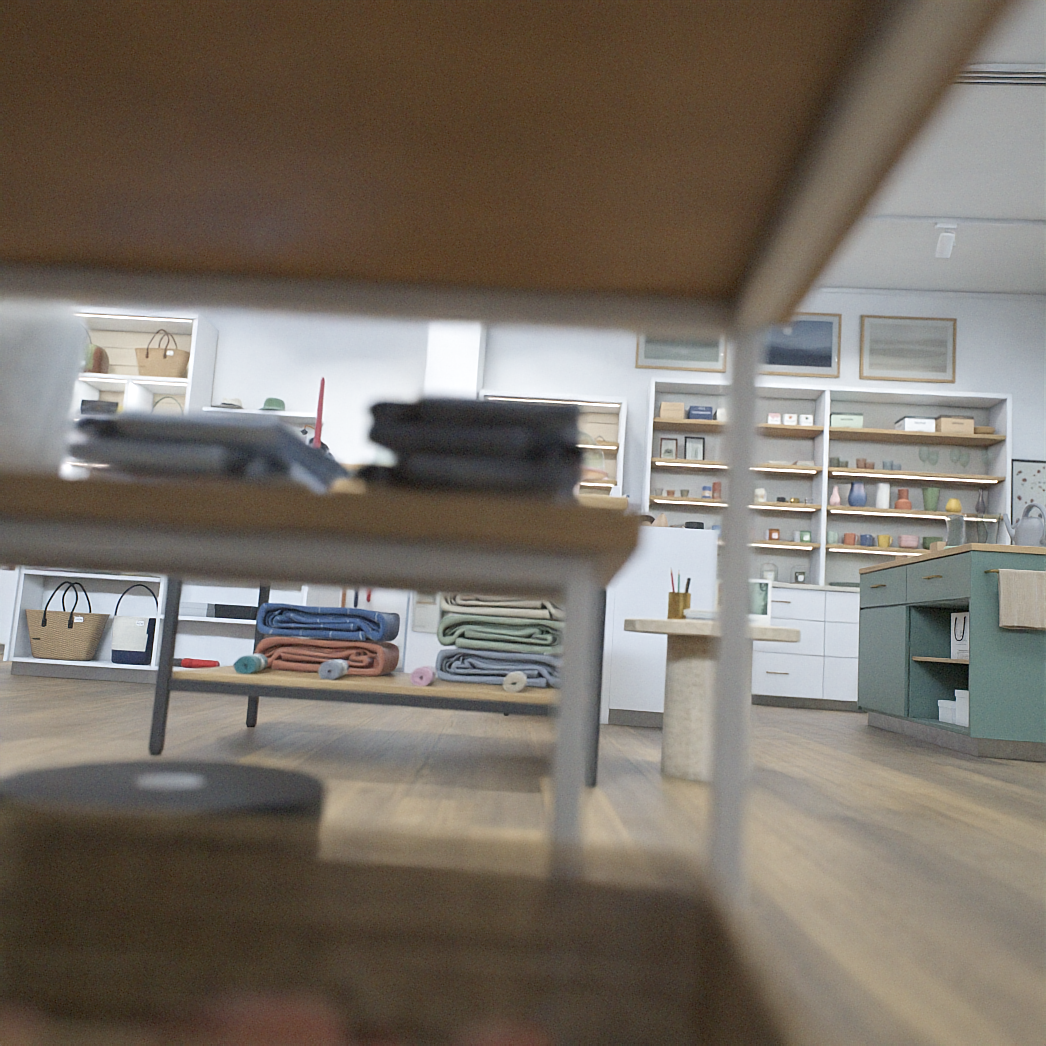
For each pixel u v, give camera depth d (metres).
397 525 0.818
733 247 0.789
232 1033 0.480
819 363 7.073
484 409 1.048
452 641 2.835
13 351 1.129
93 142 0.687
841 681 6.432
